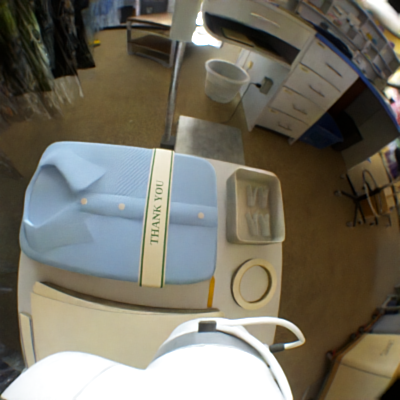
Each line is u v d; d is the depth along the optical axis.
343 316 0.732
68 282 0.234
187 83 1.241
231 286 0.274
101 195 0.242
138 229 0.241
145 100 1.094
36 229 0.190
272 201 0.331
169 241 0.245
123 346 0.181
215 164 0.360
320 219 0.990
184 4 0.220
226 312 0.259
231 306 0.264
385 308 0.626
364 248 0.996
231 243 0.300
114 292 0.245
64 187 0.233
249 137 1.116
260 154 1.077
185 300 0.259
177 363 0.052
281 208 0.297
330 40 0.346
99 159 0.261
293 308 0.742
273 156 1.096
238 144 0.967
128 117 1.016
